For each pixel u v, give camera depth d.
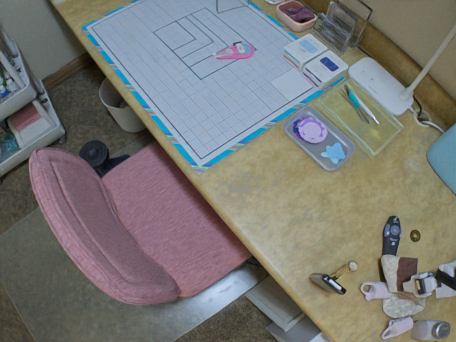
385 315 0.611
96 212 0.779
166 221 0.991
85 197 0.766
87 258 0.556
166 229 0.981
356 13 0.839
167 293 0.694
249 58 0.851
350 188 0.724
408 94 0.795
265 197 0.713
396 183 0.731
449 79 0.715
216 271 0.945
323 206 0.707
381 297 0.603
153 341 1.208
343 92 0.813
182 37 0.878
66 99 1.645
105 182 1.041
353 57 0.877
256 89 0.812
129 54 0.852
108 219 0.817
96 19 0.912
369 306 0.621
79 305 1.250
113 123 1.591
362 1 0.796
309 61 0.814
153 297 0.623
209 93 0.805
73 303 1.252
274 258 0.663
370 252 0.668
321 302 0.627
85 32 0.890
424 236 0.680
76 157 0.833
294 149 0.758
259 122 0.776
